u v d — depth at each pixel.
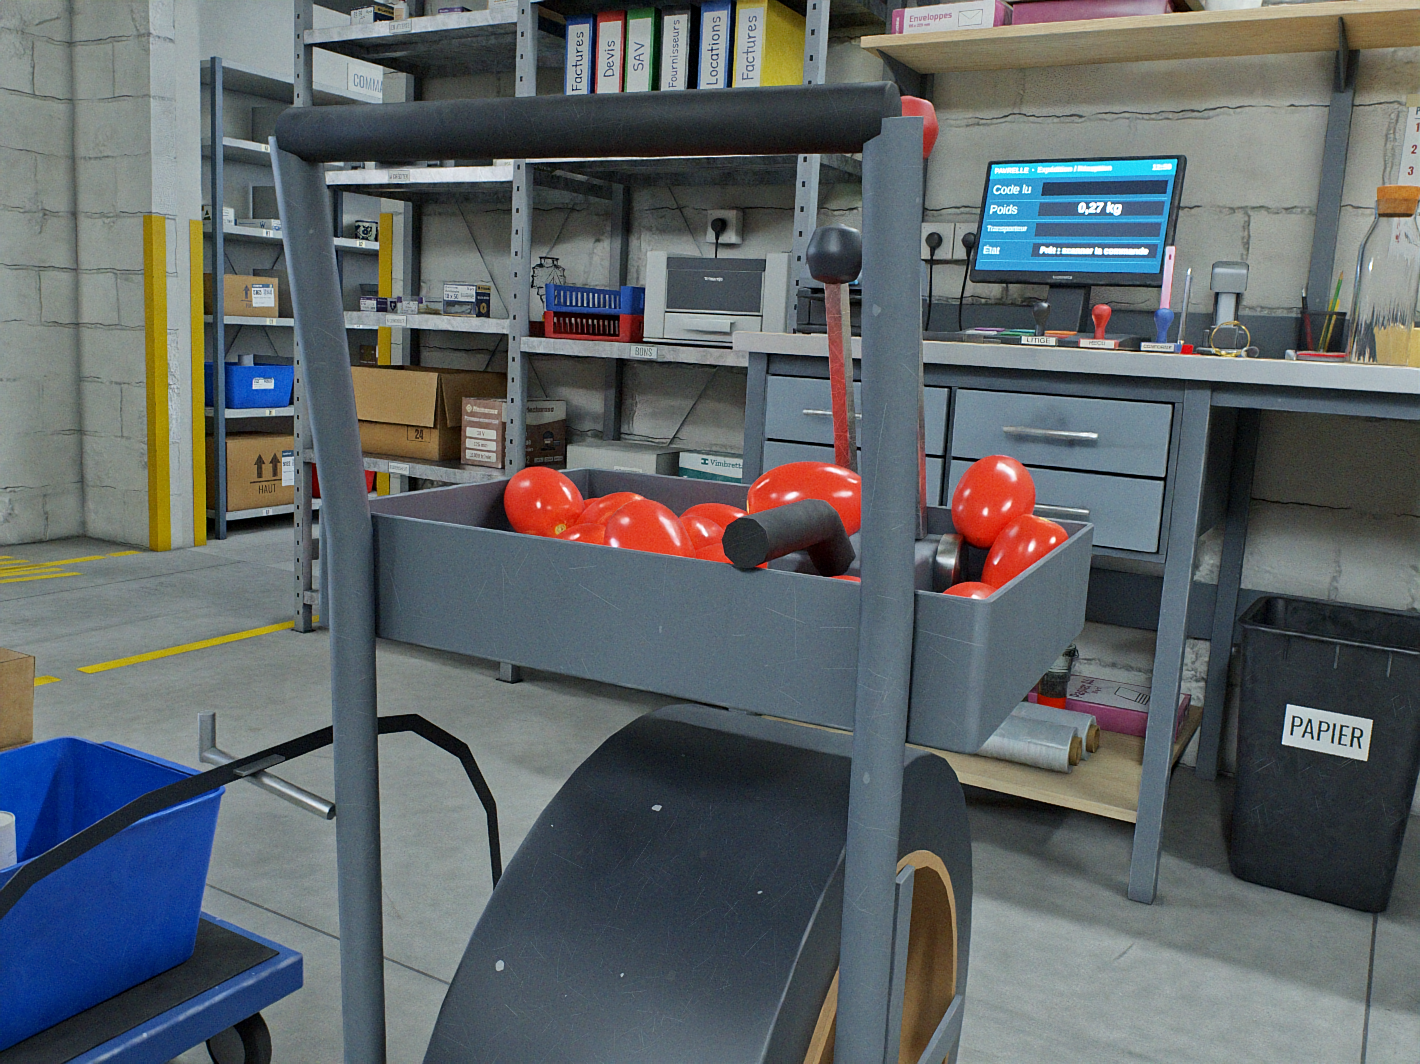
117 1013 1.251
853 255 0.682
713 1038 0.624
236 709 2.738
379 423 3.295
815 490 0.680
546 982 0.668
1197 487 1.893
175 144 4.277
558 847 0.726
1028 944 1.850
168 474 4.417
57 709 2.671
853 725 0.551
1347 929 1.949
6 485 4.358
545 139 0.509
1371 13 2.080
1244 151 2.489
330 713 2.746
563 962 0.671
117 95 4.260
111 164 4.317
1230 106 2.493
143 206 4.254
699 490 0.887
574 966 0.668
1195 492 1.895
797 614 0.557
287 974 1.379
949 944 0.963
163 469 4.396
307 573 3.407
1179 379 1.896
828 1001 0.689
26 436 4.400
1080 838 2.263
